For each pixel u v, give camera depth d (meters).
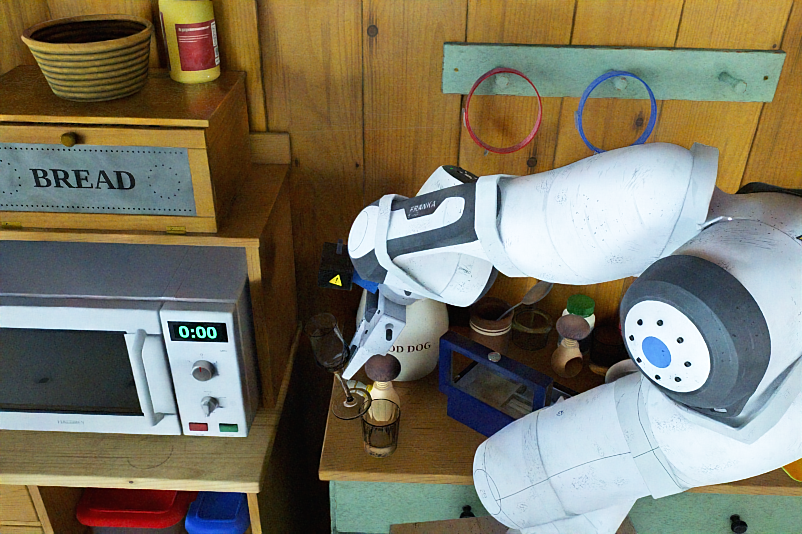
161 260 1.218
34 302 1.106
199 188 1.073
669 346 0.462
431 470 1.198
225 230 1.125
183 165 1.058
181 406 1.193
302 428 1.691
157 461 1.197
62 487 1.295
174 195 1.084
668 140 1.343
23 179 1.077
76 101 1.075
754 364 0.450
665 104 1.307
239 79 1.199
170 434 1.228
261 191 1.251
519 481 0.699
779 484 1.185
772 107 1.305
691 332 0.451
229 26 1.256
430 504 1.245
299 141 1.365
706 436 0.547
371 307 0.970
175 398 1.194
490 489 0.718
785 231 0.487
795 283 0.463
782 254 0.471
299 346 1.624
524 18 1.235
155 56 1.287
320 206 1.436
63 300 1.112
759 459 0.530
